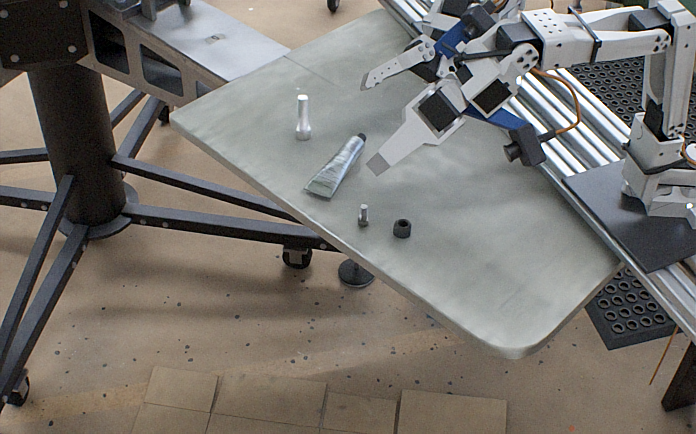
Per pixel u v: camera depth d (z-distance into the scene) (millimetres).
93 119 1855
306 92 1112
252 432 1757
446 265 885
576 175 939
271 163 1003
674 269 841
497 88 694
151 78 1460
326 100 1099
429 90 706
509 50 692
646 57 786
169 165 2401
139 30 1325
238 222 2051
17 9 1421
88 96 1811
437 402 1808
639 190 858
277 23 2988
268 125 1058
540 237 917
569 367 1893
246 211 2263
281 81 1130
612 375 1875
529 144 715
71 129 1837
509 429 1771
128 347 1920
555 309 841
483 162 1010
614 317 1996
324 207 948
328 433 1759
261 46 1270
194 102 1093
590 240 915
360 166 1001
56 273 1917
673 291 819
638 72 2794
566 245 909
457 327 830
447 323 840
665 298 835
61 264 1938
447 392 1841
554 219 939
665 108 781
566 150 982
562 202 960
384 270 879
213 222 2050
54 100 1779
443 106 703
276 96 1104
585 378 1870
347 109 1083
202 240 2180
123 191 2077
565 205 956
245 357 1907
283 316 1998
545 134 721
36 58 1497
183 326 1970
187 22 1323
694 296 815
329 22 2997
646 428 1767
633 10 737
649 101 815
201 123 1060
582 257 895
